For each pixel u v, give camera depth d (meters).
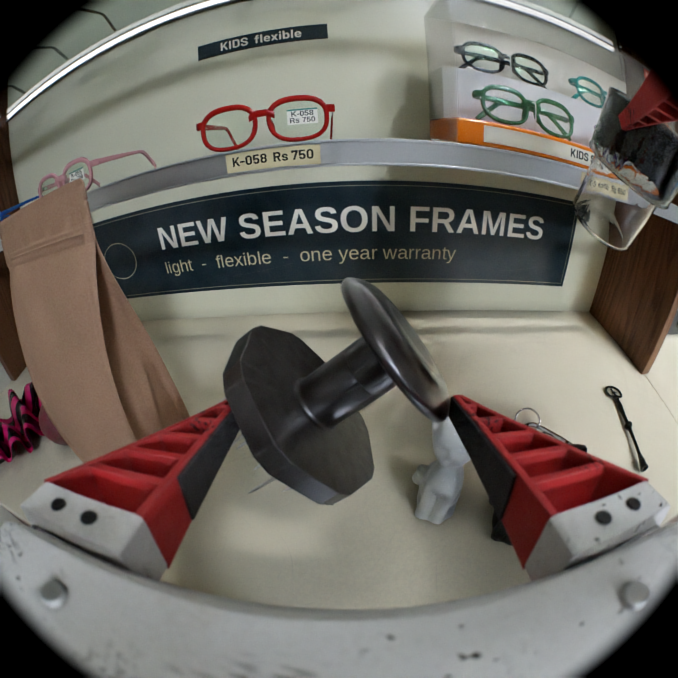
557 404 0.322
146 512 0.055
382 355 0.095
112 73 0.268
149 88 0.297
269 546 0.225
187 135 0.348
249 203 0.410
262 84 0.312
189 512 0.074
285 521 0.245
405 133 0.348
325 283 0.480
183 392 0.378
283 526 0.241
